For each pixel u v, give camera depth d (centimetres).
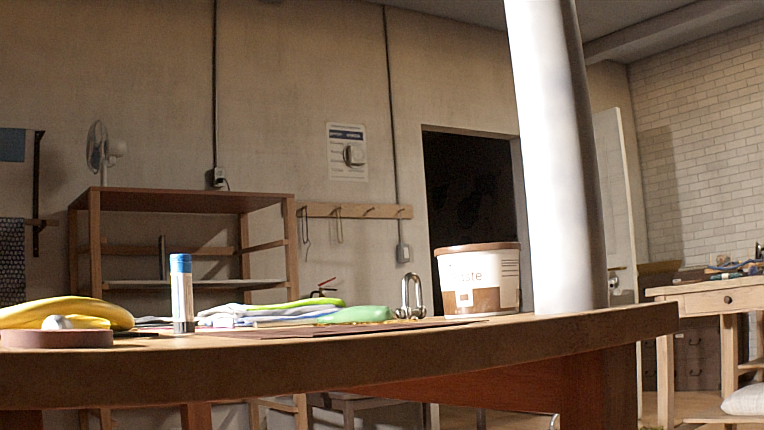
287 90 434.7
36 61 353.7
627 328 74.3
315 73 447.0
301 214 425.3
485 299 91.4
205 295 388.1
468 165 812.4
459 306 92.6
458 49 514.5
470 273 92.0
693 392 500.0
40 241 343.2
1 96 340.8
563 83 82.1
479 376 98.8
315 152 438.7
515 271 93.8
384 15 482.3
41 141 350.5
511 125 531.0
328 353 54.8
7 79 343.6
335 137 447.7
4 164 337.8
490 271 91.7
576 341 69.6
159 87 391.1
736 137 527.4
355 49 466.0
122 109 377.7
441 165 852.4
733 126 529.8
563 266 79.5
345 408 357.8
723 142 538.6
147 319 152.3
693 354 509.6
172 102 394.1
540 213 81.8
